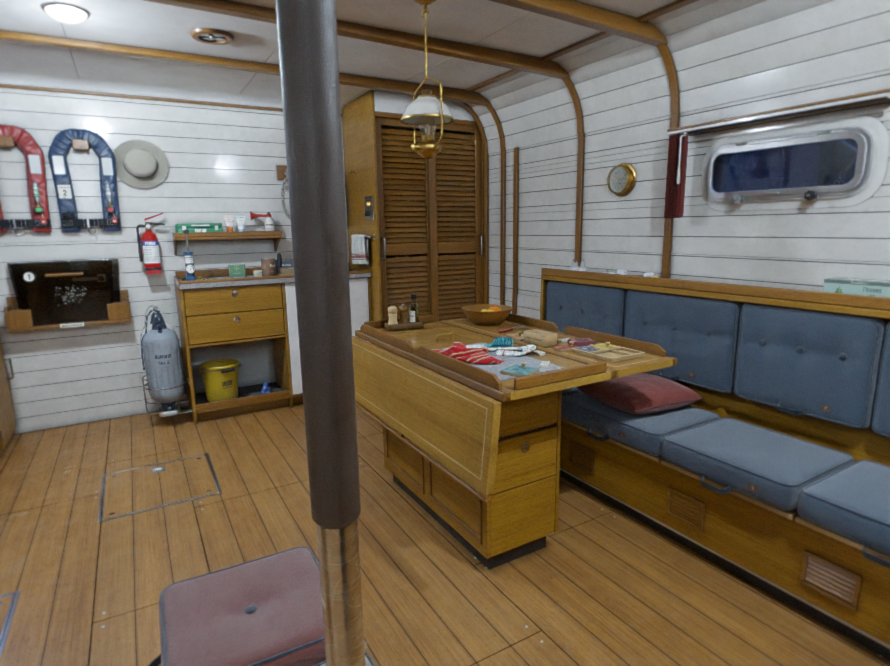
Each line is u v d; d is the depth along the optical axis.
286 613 1.120
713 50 2.291
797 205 2.131
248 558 1.966
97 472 2.690
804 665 1.444
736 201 2.278
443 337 2.302
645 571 1.857
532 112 3.359
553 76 2.930
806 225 2.116
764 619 1.617
